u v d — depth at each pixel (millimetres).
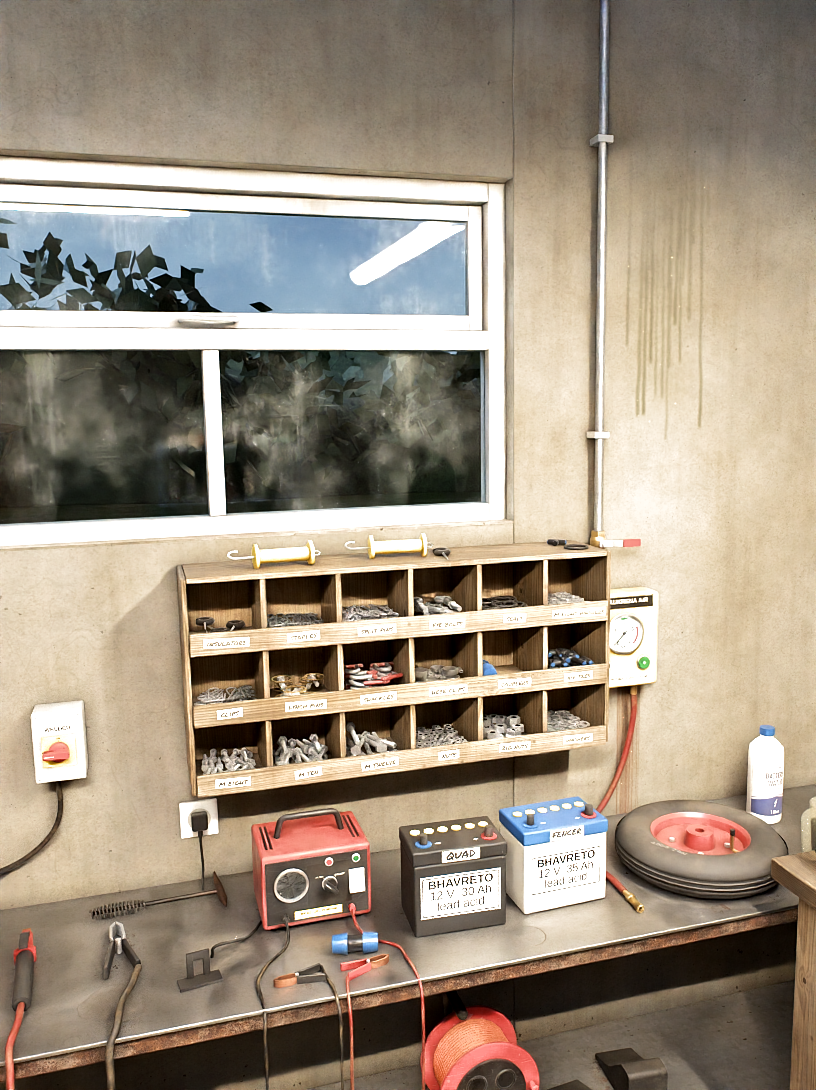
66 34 1816
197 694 2050
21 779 1983
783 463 2424
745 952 2608
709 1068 2297
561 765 2356
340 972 1759
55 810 2012
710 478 2367
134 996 1697
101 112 1852
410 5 1996
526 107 2099
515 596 2218
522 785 2332
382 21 1984
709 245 2277
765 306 2345
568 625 2290
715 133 2241
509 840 1995
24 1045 1570
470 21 2037
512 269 2148
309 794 2174
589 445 2258
